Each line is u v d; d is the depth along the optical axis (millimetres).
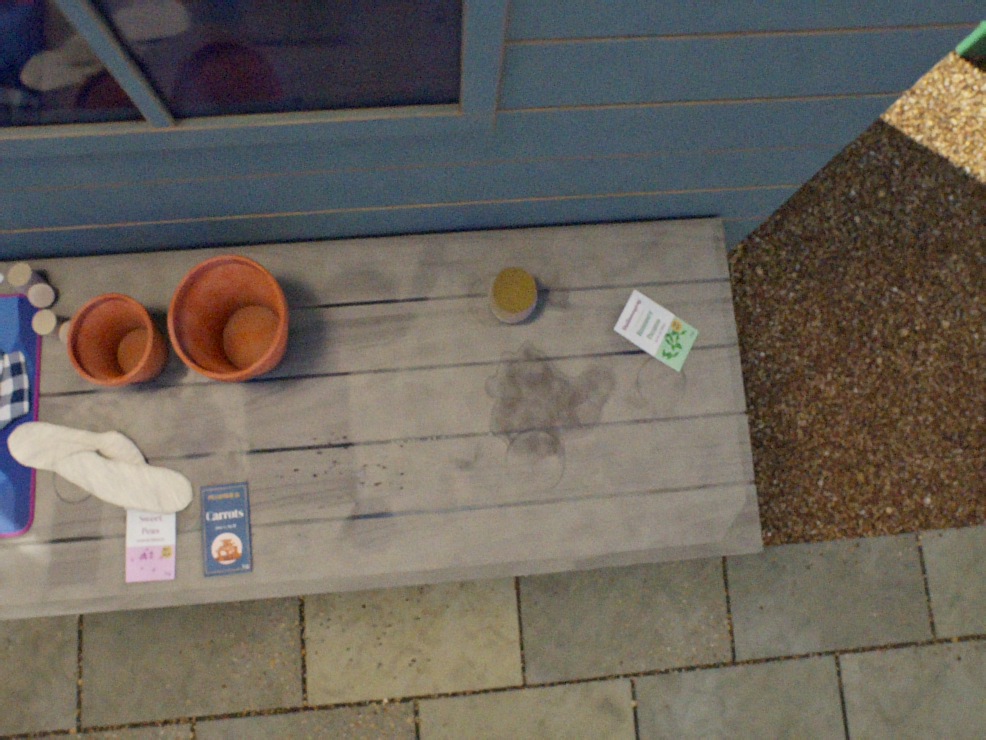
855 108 844
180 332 954
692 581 1919
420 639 1859
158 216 983
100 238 1037
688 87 772
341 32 2111
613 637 1885
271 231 1068
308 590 1021
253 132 771
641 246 1130
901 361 2052
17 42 1932
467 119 783
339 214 1028
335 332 1083
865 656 1911
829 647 1908
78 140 755
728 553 1060
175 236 1054
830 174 2140
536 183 984
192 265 1088
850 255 2098
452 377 1081
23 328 1055
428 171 922
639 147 900
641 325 1106
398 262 1105
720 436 1088
